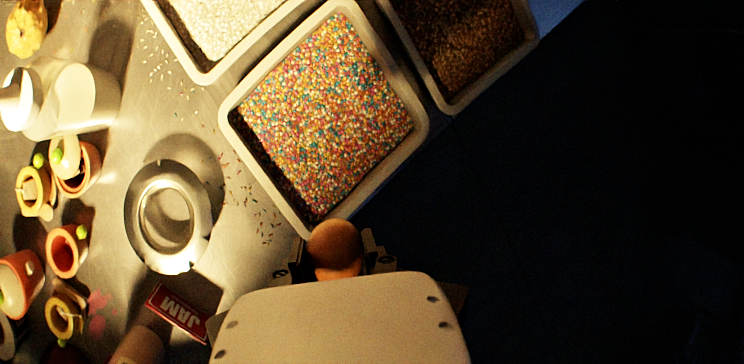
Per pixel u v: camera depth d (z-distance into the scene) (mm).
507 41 400
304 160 387
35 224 338
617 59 1472
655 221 1844
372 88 382
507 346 1736
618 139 1594
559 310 1771
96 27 304
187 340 430
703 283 2316
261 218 414
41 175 303
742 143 1096
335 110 381
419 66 368
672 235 1864
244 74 368
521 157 1478
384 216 1406
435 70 392
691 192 1451
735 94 1007
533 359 1816
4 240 325
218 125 375
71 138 288
